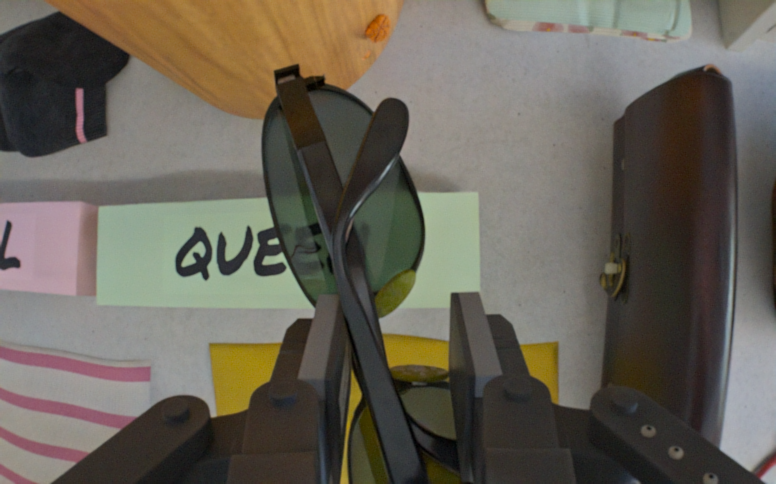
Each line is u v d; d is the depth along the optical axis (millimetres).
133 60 446
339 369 116
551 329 399
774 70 392
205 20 240
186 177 433
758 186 389
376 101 422
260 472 73
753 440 375
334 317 126
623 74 406
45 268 382
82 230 386
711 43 400
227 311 423
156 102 440
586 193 403
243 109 399
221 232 363
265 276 358
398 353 408
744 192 390
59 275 380
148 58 290
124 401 425
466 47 419
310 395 98
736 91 395
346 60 373
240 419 100
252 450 85
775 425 374
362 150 138
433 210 351
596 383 393
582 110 407
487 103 415
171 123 438
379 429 118
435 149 416
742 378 381
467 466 110
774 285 374
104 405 427
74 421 429
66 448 429
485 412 92
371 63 419
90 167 443
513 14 392
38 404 434
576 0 377
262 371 416
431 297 348
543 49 413
